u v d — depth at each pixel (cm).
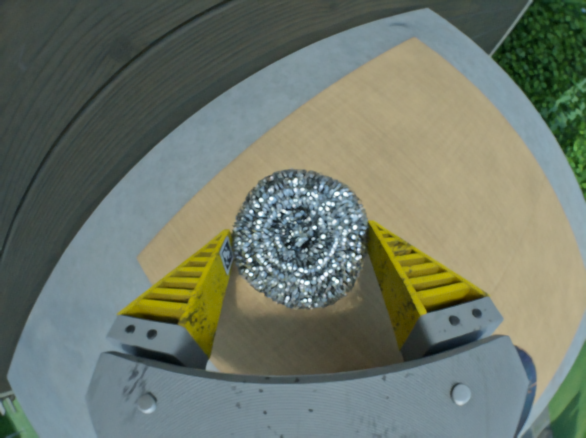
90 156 14.1
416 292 7.4
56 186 12.7
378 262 11.1
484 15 31.2
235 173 17.2
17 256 11.8
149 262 16.4
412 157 16.5
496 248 14.6
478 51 19.1
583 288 11.7
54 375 14.9
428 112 17.1
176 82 15.3
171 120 18.5
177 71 14.4
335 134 17.2
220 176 17.2
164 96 15.6
